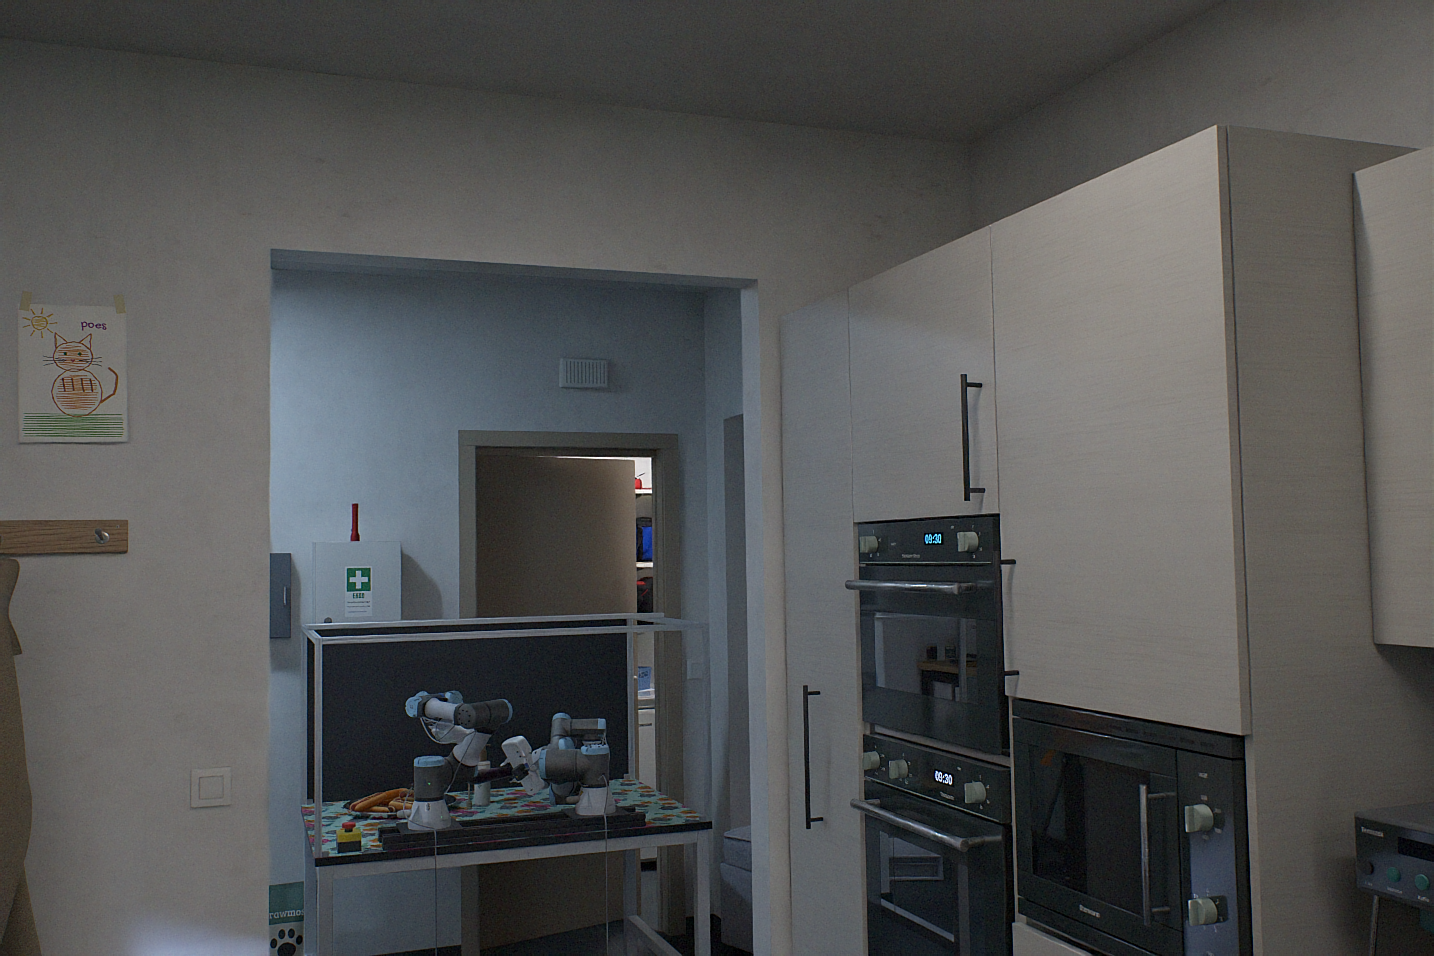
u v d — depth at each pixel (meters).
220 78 2.942
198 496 2.872
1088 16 2.775
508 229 3.157
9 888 2.575
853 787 2.964
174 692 2.830
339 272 5.119
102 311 2.824
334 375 5.091
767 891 3.307
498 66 2.999
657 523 5.591
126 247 2.851
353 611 4.921
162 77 2.899
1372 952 1.803
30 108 2.800
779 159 3.427
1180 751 1.951
